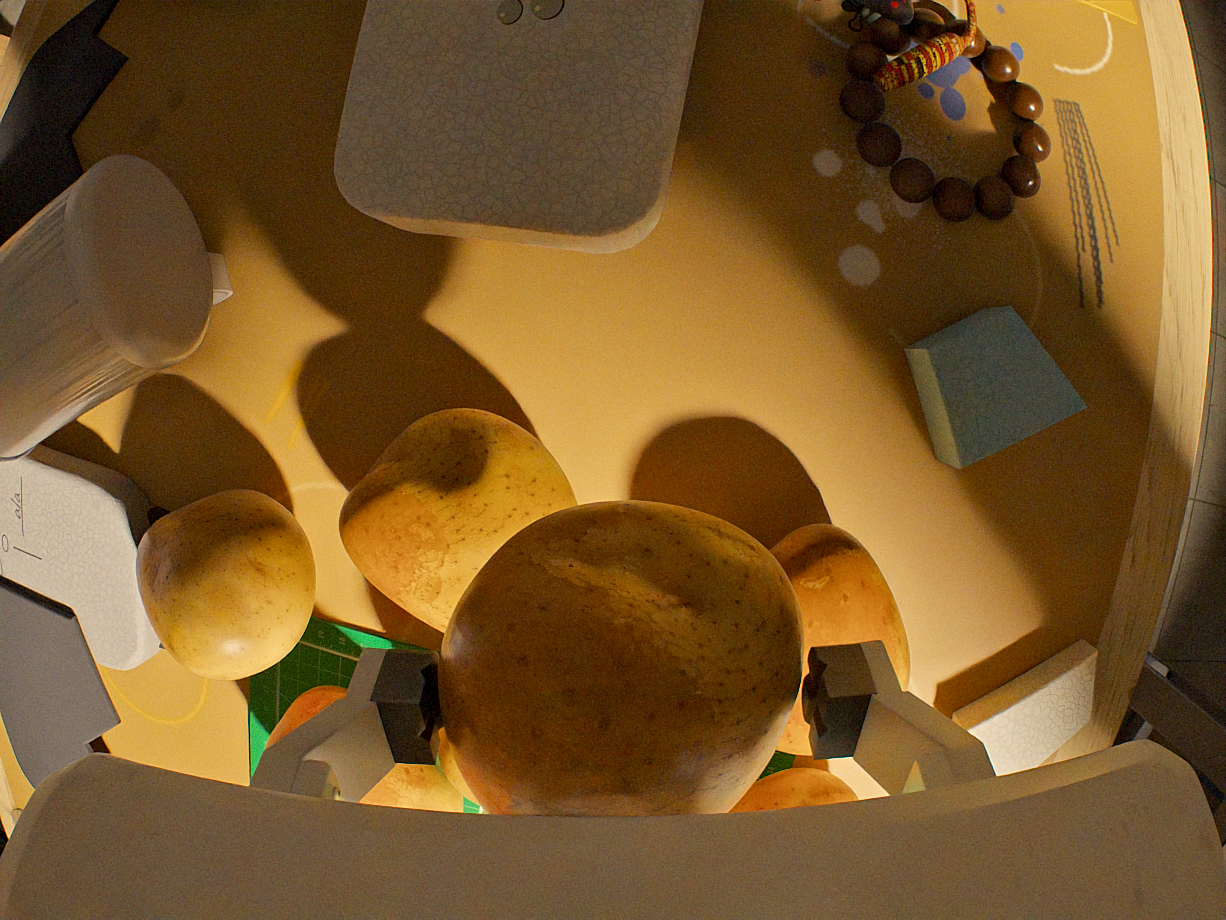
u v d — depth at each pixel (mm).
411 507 241
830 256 276
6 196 295
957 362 248
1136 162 254
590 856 92
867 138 254
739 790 139
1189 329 263
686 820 98
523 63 208
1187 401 267
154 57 284
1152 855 73
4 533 294
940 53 232
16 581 297
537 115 211
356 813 98
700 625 129
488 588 130
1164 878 68
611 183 212
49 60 282
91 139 292
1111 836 80
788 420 286
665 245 281
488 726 121
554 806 126
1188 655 1043
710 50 268
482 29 208
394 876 88
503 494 247
